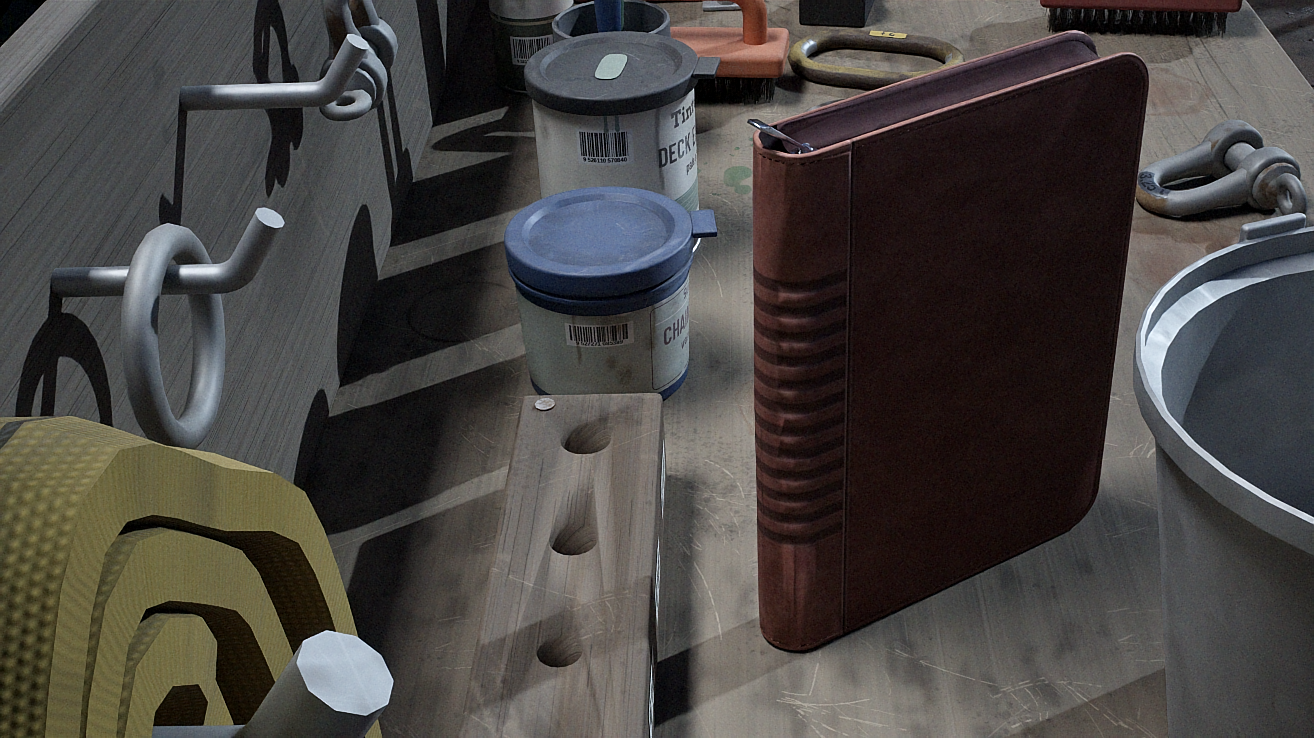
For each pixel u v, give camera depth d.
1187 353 0.618
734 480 0.820
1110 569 0.749
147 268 0.518
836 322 0.628
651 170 0.959
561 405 0.794
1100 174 0.669
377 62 0.803
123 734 0.239
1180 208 1.016
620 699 0.623
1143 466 0.813
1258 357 0.648
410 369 0.922
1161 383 0.579
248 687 0.314
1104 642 0.709
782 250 0.605
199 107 0.662
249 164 0.751
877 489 0.686
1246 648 0.552
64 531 0.223
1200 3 1.249
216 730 0.258
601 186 0.960
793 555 0.682
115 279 0.533
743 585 0.752
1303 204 0.989
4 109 0.504
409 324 0.963
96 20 0.577
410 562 0.778
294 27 0.833
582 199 0.893
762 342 0.633
